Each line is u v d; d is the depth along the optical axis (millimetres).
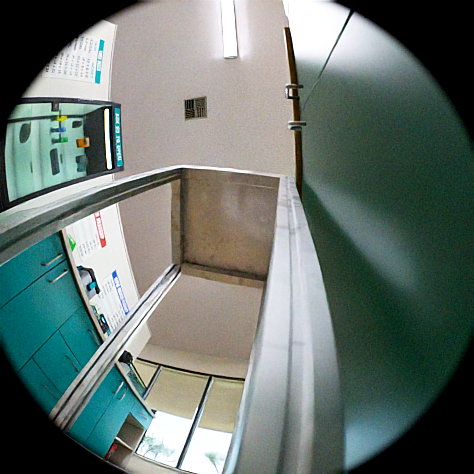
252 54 1980
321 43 180
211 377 3333
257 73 2072
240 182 719
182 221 833
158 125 2493
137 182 499
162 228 3001
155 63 2165
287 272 167
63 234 973
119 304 2307
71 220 313
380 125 98
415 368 57
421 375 51
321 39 174
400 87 64
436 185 56
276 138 2333
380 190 112
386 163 99
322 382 81
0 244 170
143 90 2334
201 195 798
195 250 883
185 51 2060
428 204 63
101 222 2037
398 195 89
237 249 848
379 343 98
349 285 173
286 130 2278
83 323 1109
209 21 1835
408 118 67
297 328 123
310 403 72
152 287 727
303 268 175
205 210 816
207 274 867
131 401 1431
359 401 102
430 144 55
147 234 3082
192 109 2357
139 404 1529
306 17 209
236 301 3207
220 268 891
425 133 57
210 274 864
